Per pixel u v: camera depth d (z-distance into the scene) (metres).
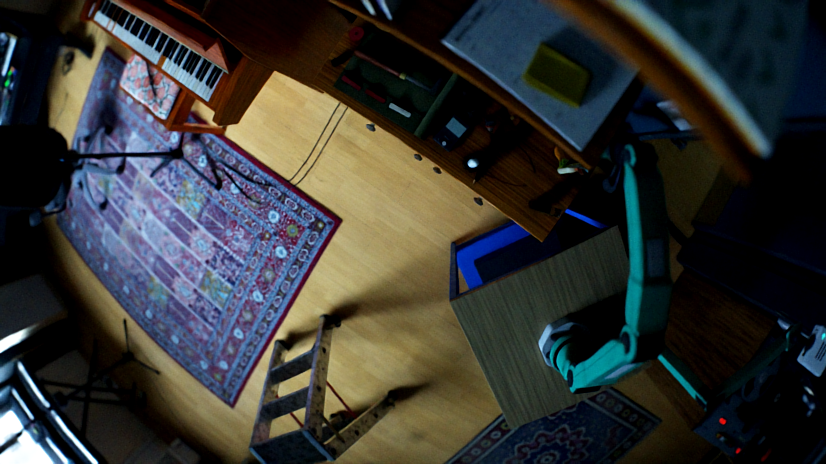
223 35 0.832
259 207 1.947
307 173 1.878
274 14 0.964
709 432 1.034
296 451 1.355
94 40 1.889
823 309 0.612
